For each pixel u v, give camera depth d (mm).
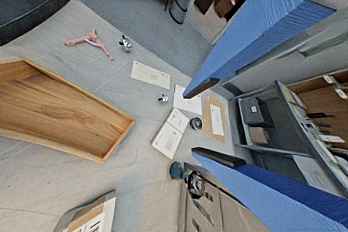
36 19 329
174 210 346
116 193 286
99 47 397
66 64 329
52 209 241
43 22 344
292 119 1442
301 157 1316
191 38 2417
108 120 319
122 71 411
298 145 1727
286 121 1897
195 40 2492
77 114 290
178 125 432
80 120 288
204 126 553
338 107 1626
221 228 241
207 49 2684
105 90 354
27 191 236
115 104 355
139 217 298
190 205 329
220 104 714
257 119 1854
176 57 1885
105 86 359
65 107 284
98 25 427
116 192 287
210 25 3272
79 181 263
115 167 300
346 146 1501
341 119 1579
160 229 315
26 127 250
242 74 2024
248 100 2098
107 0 1466
